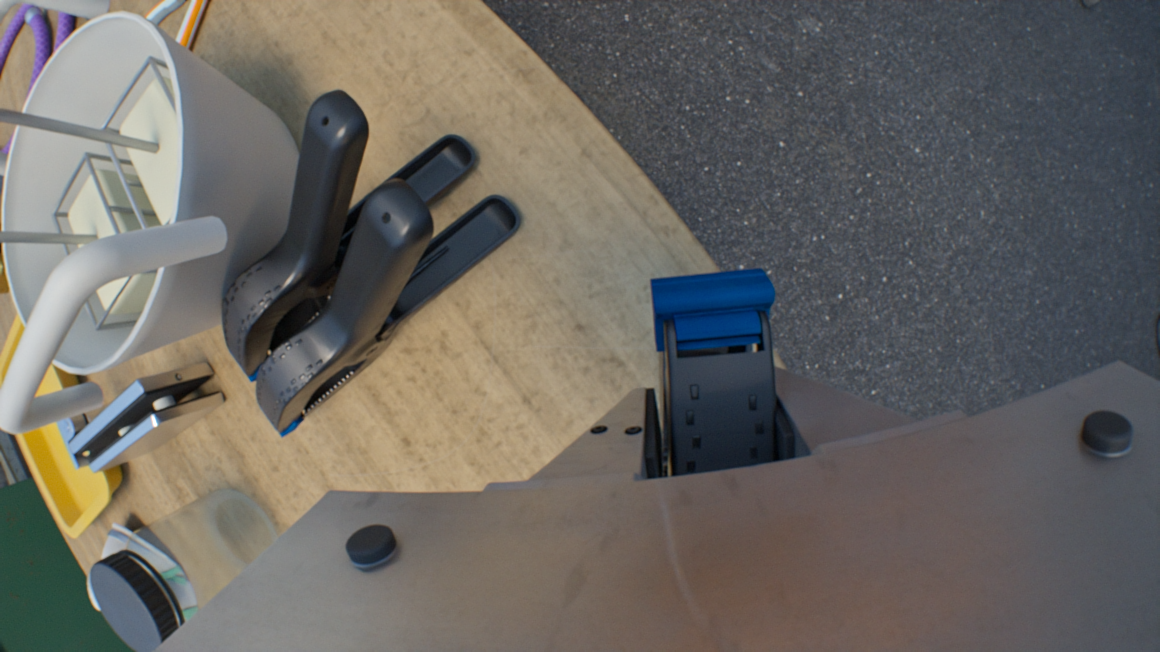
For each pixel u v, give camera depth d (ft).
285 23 0.876
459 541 0.164
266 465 0.944
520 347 0.776
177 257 0.473
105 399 1.109
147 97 0.683
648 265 0.711
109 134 0.579
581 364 0.749
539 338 0.766
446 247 0.761
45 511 4.102
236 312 0.656
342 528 0.191
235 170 0.631
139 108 0.690
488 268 0.784
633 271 0.718
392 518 0.191
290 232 0.618
